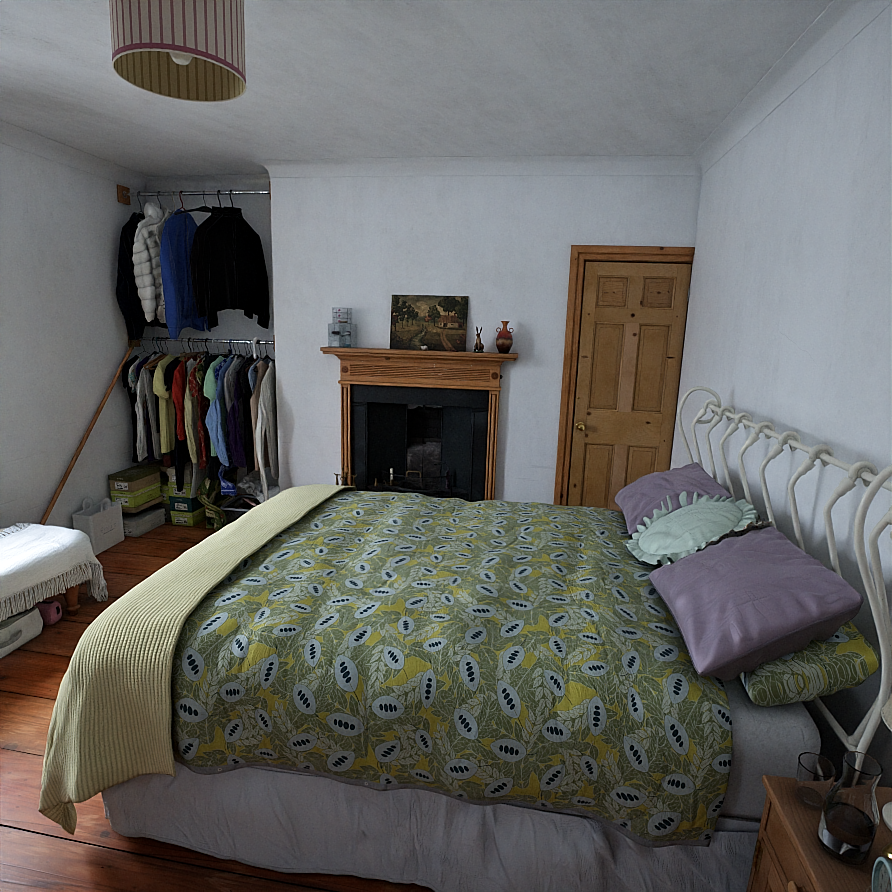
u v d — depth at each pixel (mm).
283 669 1461
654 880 1439
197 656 1497
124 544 3918
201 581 1747
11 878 1535
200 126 3020
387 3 1806
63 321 3553
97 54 2186
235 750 1487
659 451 3731
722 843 1382
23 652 2607
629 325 3600
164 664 1474
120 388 4105
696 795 1309
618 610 1664
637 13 1812
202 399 4120
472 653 1465
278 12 1872
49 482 3520
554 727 1355
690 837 1350
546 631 1556
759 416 2331
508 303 3681
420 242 3685
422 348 3710
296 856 1583
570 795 1366
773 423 2192
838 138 1796
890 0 1524
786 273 2144
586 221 3512
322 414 4022
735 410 2611
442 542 2153
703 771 1308
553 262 3590
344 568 1917
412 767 1418
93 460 3882
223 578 1770
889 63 1529
